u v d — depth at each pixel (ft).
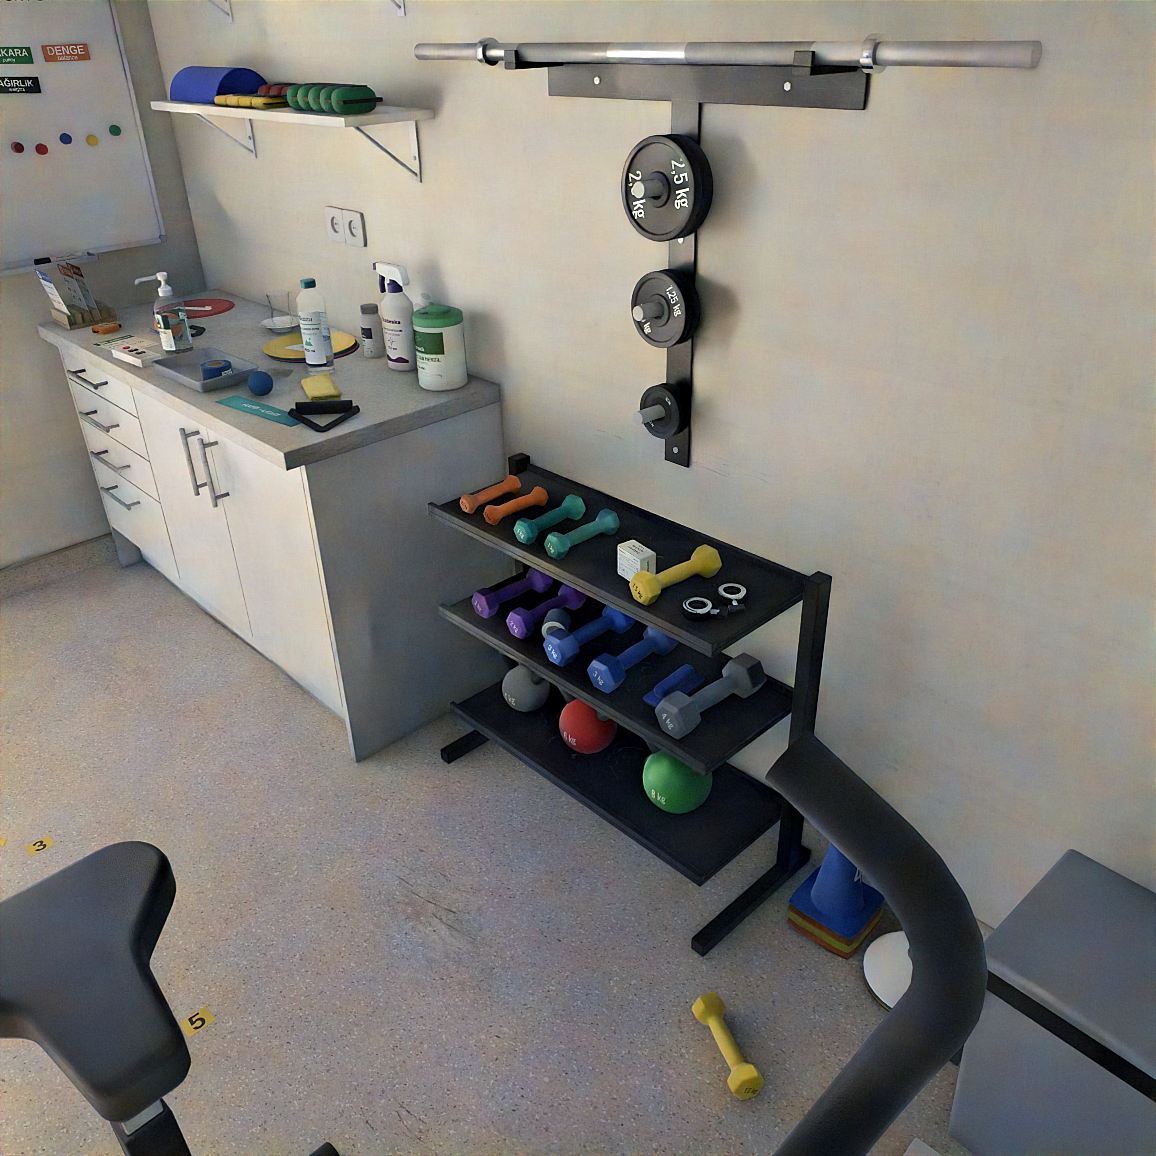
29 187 8.987
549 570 5.807
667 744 5.578
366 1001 5.786
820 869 6.038
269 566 7.489
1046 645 4.891
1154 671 4.544
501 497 6.693
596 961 5.989
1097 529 4.500
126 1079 2.512
